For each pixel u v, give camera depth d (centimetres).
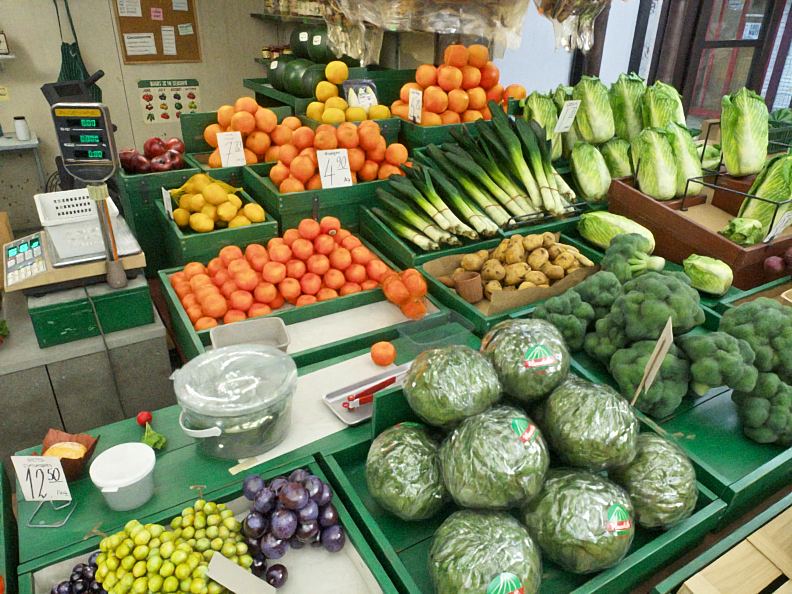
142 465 101.9
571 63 320.8
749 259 179.0
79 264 157.6
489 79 256.4
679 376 127.5
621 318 135.6
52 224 151.2
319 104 243.4
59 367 157.9
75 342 160.5
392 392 112.1
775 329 126.6
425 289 160.6
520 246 175.2
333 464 110.9
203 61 453.5
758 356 126.3
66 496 99.8
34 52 397.2
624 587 99.8
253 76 477.2
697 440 126.7
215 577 83.0
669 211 194.0
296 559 100.3
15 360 152.1
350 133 204.8
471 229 193.4
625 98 240.8
